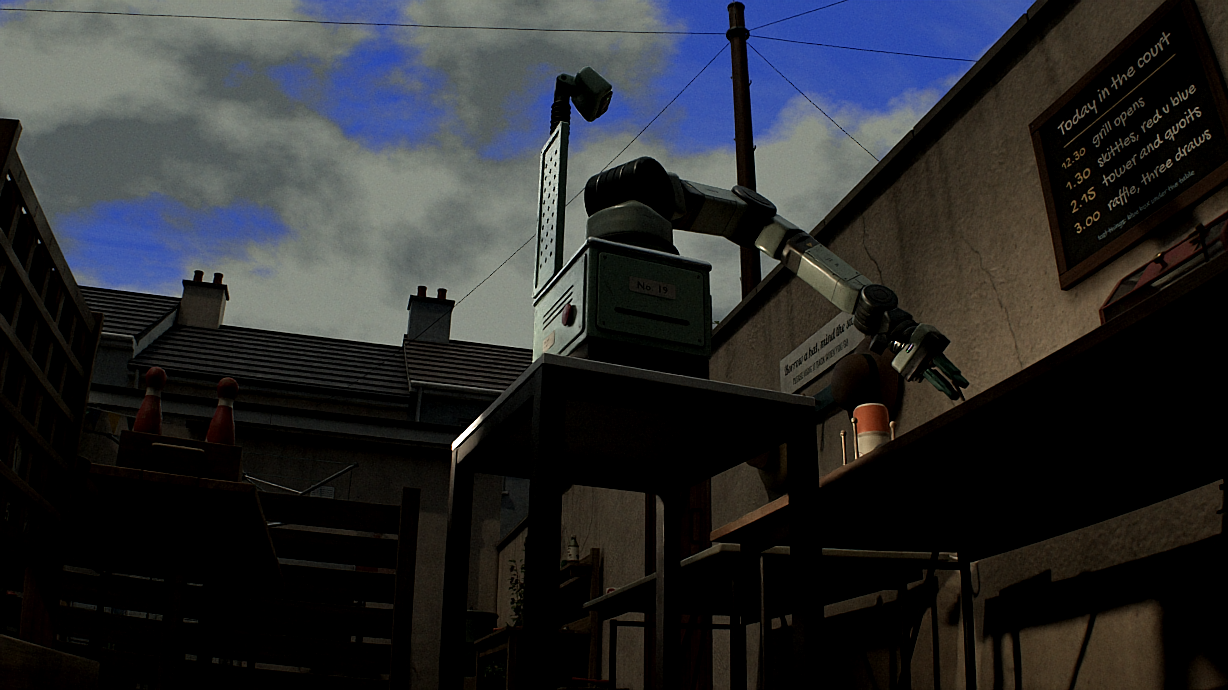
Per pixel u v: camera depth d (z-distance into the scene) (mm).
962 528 2049
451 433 9842
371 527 3687
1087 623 1966
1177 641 1690
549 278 1602
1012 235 2426
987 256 2528
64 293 1444
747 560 2404
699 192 1736
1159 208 1887
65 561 3279
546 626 1124
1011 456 1501
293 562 3719
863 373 2922
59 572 1478
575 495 6744
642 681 4870
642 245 1518
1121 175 2014
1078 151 2169
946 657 2464
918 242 2881
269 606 3467
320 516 3644
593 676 5582
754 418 1342
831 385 3043
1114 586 1904
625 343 1423
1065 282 2170
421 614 9139
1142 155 1947
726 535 2096
